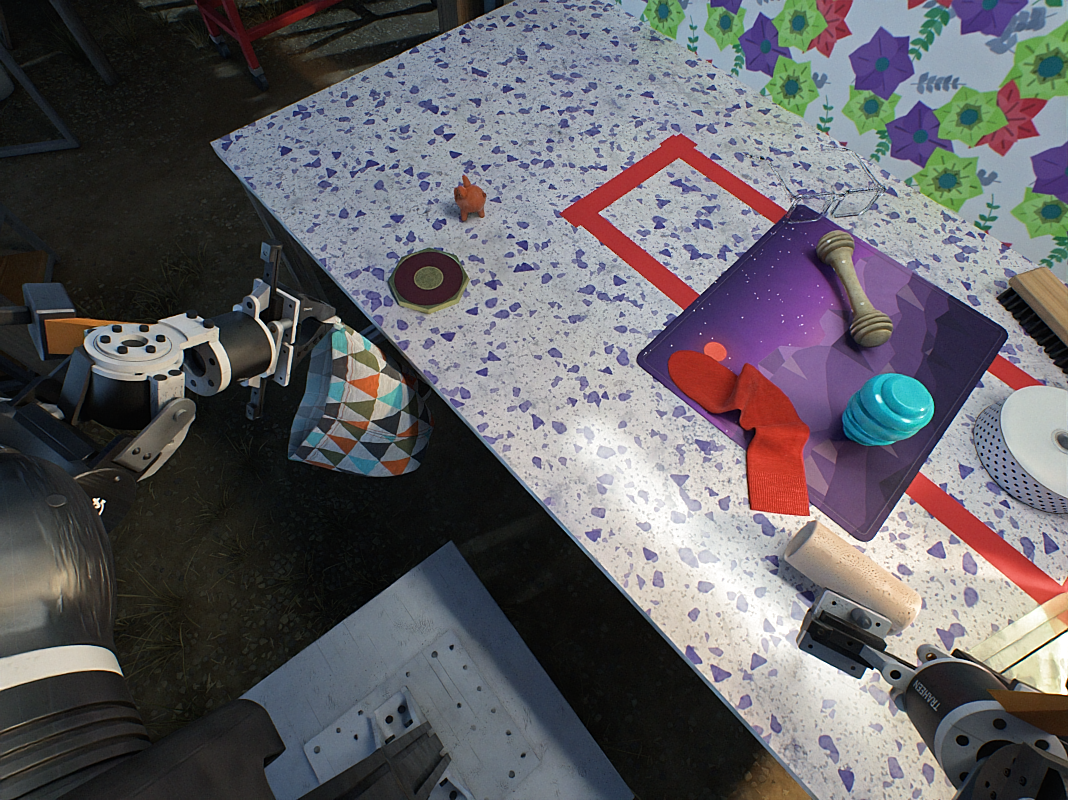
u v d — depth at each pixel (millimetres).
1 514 180
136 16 2314
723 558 565
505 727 768
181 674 1209
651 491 595
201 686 1200
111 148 1949
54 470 207
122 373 342
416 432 732
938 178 791
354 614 837
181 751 176
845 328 700
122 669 1210
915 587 557
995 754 263
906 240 775
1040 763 232
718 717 1206
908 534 582
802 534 569
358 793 401
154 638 1240
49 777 147
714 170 827
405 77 904
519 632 1271
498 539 1367
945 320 711
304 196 776
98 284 1679
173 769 165
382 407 661
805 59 831
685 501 591
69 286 1672
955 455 626
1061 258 737
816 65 824
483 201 740
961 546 578
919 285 737
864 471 612
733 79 931
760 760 1172
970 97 708
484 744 758
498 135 847
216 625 1257
